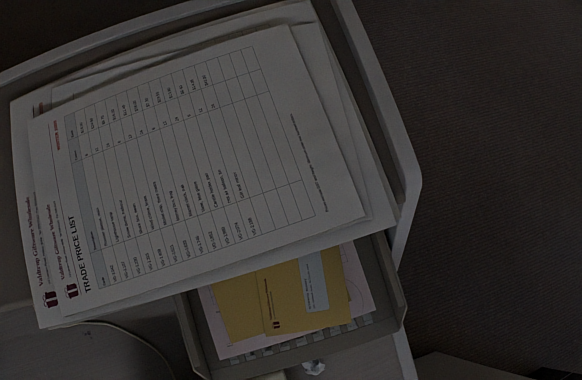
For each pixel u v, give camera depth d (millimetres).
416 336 1409
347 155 414
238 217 395
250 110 420
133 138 414
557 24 1715
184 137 414
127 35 466
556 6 1742
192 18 470
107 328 716
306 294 562
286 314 556
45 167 409
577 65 1662
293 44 437
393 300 547
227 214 396
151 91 426
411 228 1498
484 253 1472
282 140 412
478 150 1564
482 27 1698
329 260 572
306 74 428
